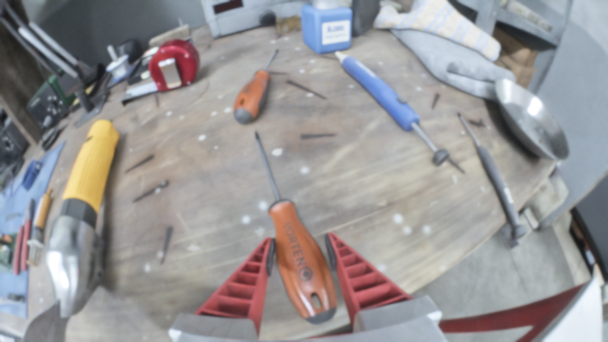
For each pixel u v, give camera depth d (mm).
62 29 300
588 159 396
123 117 258
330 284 109
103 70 393
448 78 217
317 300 122
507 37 562
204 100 247
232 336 53
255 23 367
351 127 200
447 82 228
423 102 217
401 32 307
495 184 145
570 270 559
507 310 171
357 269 93
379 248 137
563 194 550
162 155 202
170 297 125
